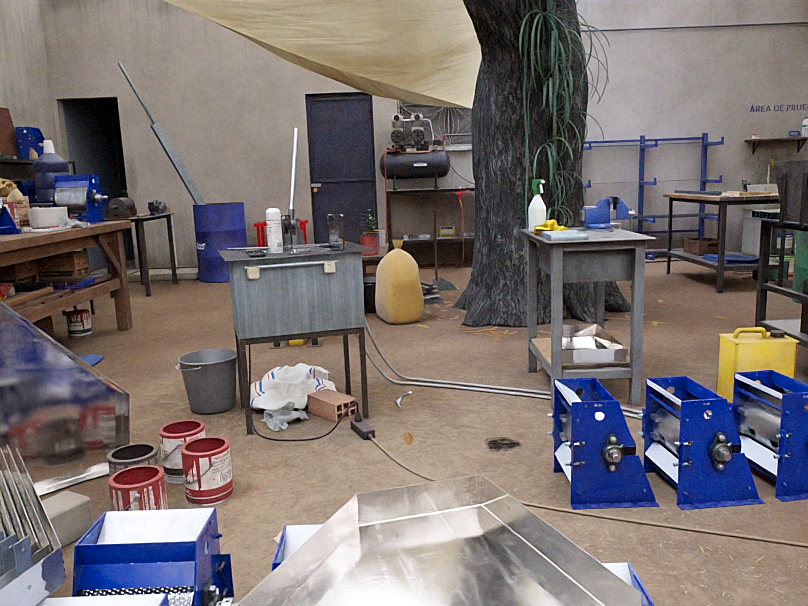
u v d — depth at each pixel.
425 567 1.324
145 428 3.182
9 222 4.185
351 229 8.722
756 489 2.288
